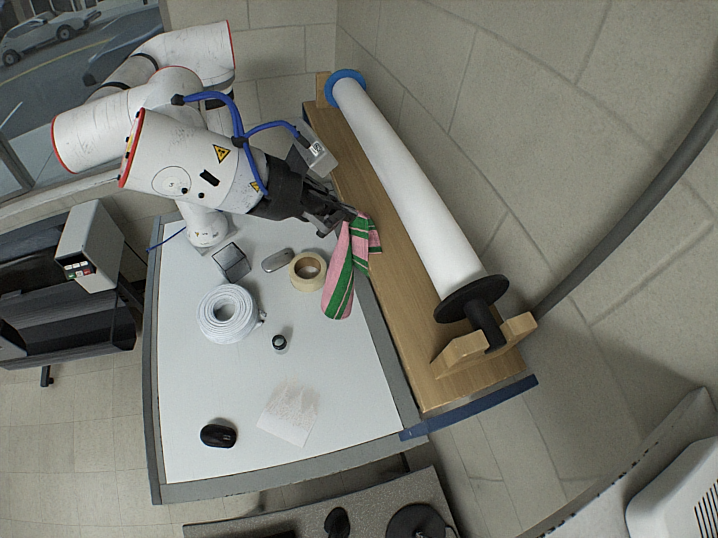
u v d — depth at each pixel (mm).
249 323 794
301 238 1027
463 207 557
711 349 175
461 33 420
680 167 173
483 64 400
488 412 590
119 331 1398
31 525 888
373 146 554
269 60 1054
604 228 285
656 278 231
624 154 240
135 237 1520
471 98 452
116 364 1560
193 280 907
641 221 227
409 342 443
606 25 206
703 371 182
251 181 307
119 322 1400
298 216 373
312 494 1295
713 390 169
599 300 307
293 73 1128
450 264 398
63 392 1398
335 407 729
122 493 1154
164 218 1044
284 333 833
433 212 442
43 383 1330
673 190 198
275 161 336
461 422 721
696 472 110
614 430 289
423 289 496
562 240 350
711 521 88
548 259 380
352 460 655
